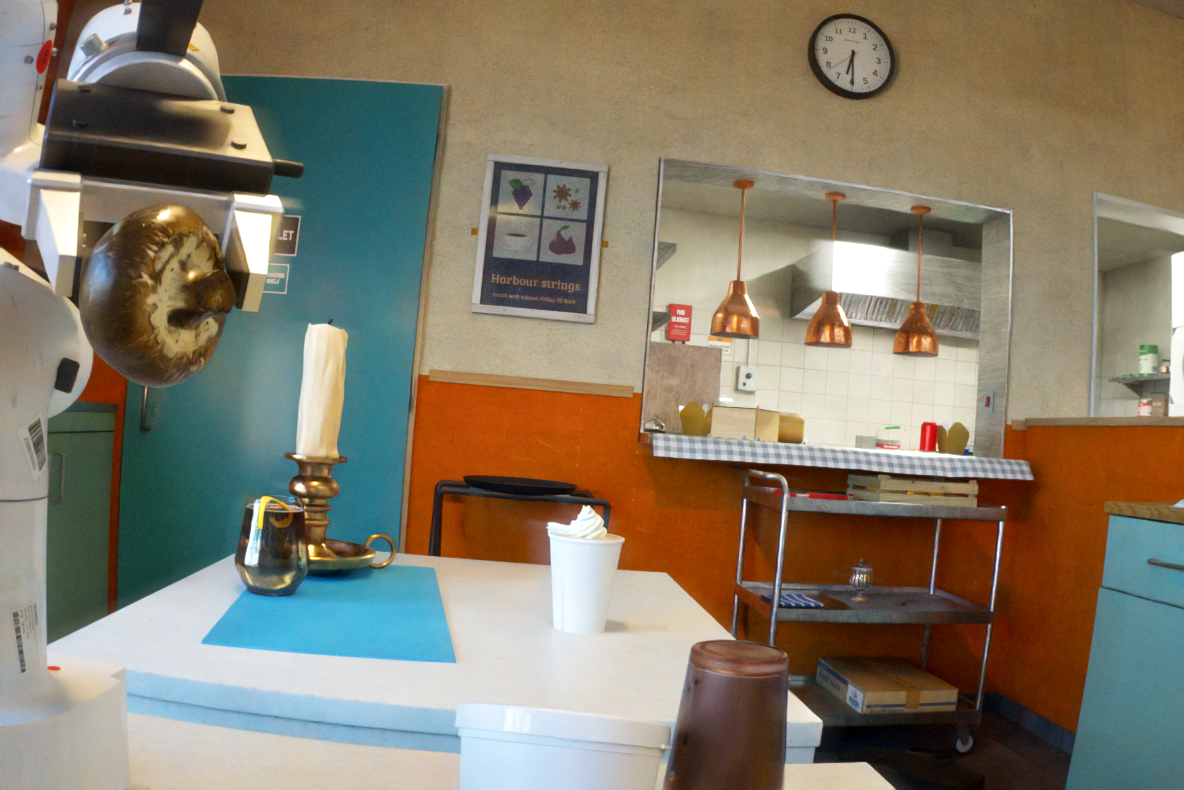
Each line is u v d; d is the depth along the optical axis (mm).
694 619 1148
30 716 339
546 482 2936
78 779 361
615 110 3068
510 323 3015
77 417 2528
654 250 3055
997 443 3193
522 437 3009
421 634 934
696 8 3106
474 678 800
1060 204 3224
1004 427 3161
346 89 2930
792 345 7213
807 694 2847
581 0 3068
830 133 3139
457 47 3022
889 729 2927
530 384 3009
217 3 2945
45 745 339
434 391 2986
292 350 2893
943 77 3191
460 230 3008
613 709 742
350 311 2914
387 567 1323
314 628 905
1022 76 3227
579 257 3033
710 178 3219
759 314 7194
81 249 238
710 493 3063
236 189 306
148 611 881
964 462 2914
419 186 2945
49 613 2357
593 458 3029
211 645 794
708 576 3055
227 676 709
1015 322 3189
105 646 729
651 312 3048
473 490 2619
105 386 2878
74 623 2532
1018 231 3201
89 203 277
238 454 2867
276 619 921
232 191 299
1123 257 6879
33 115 388
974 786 2216
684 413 3381
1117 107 3270
